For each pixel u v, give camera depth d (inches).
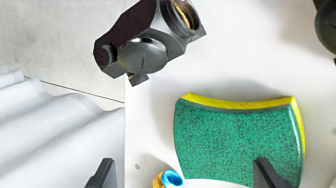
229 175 8.81
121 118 42.89
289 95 8.25
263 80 8.62
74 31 52.93
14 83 59.46
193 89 10.12
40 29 58.81
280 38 8.10
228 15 8.87
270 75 8.46
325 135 7.87
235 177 8.70
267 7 8.14
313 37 7.59
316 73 7.72
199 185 10.75
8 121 42.96
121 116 43.26
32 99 54.43
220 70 9.38
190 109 9.19
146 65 7.97
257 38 8.48
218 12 9.04
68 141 36.12
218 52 9.30
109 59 8.27
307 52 7.75
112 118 42.32
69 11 52.67
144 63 7.91
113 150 37.07
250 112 8.11
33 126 41.45
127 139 12.52
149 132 11.70
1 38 68.41
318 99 7.81
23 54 64.24
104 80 50.86
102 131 39.41
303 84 7.97
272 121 7.71
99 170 6.99
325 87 7.65
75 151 35.11
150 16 7.51
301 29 7.73
